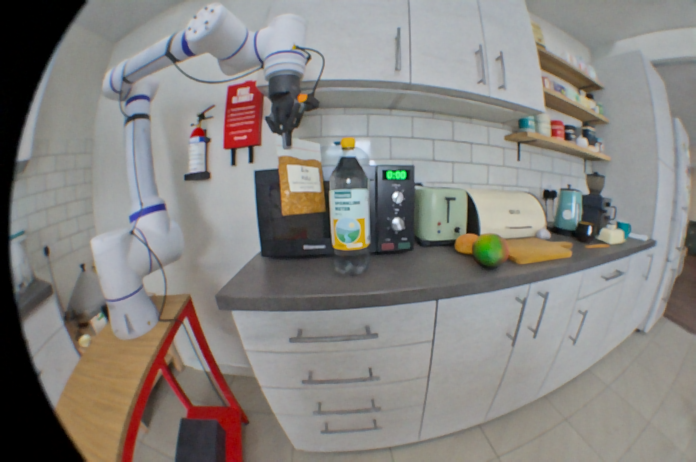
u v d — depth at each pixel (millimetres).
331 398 564
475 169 1103
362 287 487
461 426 734
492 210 864
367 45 607
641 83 668
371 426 628
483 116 998
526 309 628
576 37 1012
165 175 798
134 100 367
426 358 588
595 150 1098
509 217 869
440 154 1053
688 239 2554
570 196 885
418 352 577
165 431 483
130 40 436
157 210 496
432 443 790
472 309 579
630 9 385
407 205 665
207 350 660
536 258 603
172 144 774
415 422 663
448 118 1021
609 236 753
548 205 1252
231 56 348
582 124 1193
